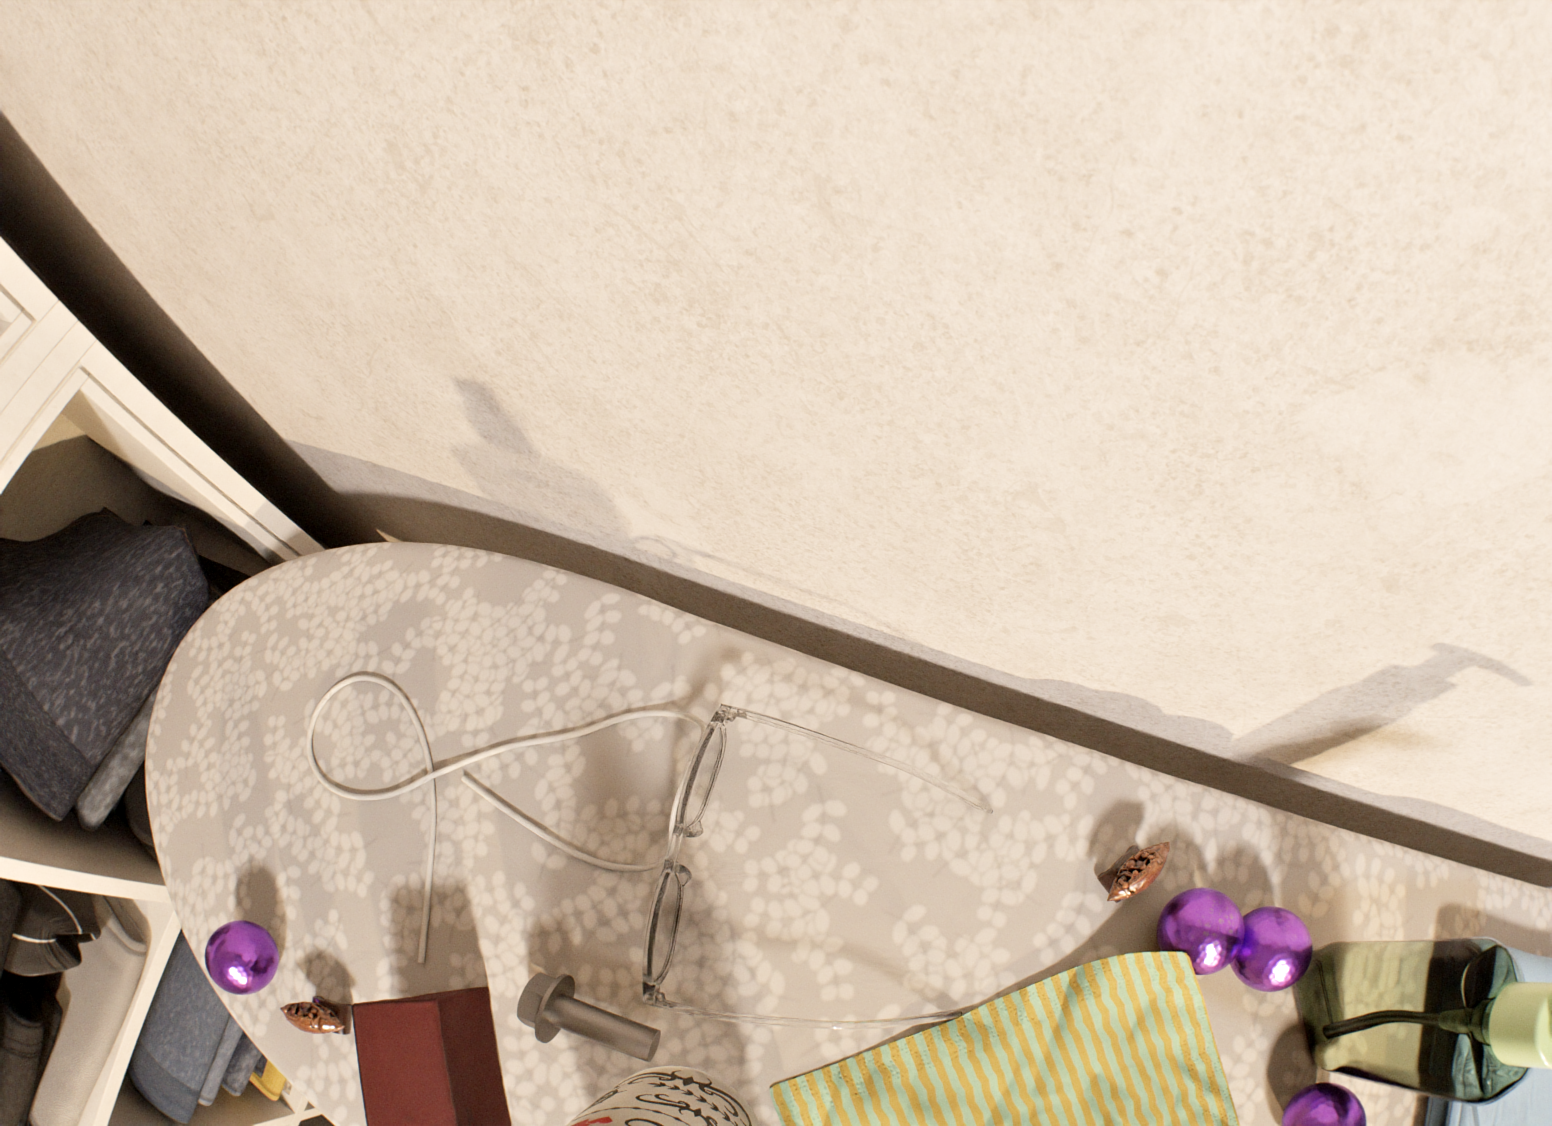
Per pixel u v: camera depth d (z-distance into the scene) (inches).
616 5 4.79
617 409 11.00
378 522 25.38
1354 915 10.66
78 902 14.79
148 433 13.83
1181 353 5.92
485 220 7.91
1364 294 4.42
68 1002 14.39
